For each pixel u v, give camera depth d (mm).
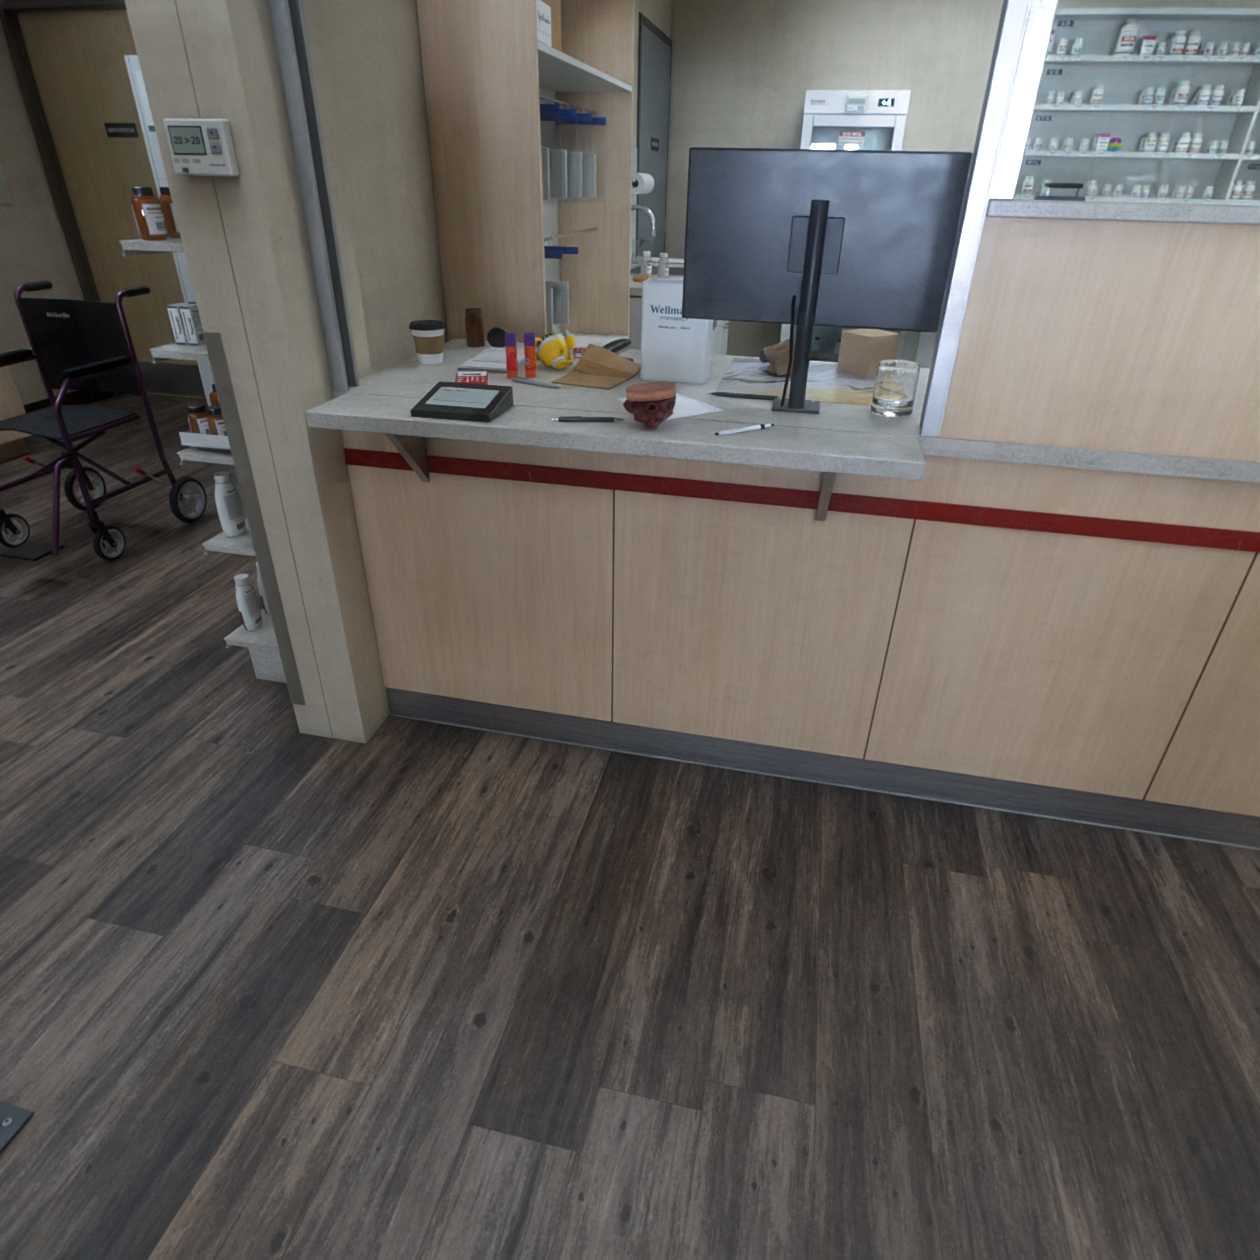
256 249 1507
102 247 4819
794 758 1979
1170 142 4785
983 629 1692
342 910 1620
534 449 1721
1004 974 1513
